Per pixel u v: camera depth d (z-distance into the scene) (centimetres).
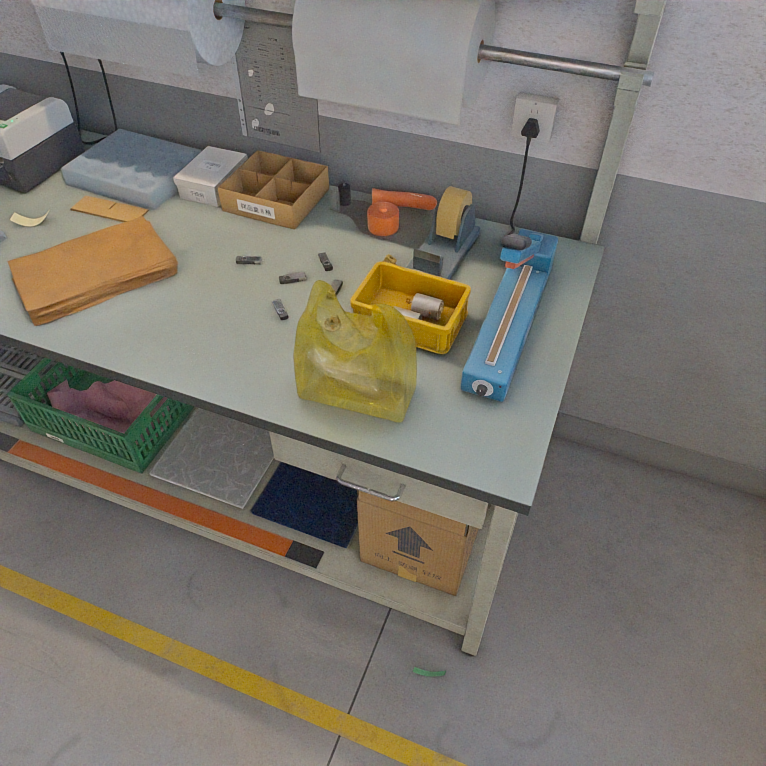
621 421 202.7
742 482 201.5
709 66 127.6
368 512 151.3
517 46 137.9
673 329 172.5
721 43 124.2
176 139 189.3
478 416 121.5
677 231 153.3
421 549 154.3
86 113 195.0
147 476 188.4
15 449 194.3
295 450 129.4
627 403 196.6
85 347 132.8
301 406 122.9
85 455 193.1
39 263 144.7
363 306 130.3
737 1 118.8
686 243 154.6
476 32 120.9
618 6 126.2
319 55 129.5
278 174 164.7
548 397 124.6
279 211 157.2
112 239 150.6
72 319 138.2
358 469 125.7
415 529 148.8
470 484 111.8
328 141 171.0
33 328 136.4
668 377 184.1
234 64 165.4
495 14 135.1
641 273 164.4
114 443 182.1
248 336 135.1
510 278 138.7
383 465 116.6
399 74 126.2
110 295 142.7
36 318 137.3
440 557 153.5
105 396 203.1
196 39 137.2
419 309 135.3
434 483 114.6
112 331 135.9
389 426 119.9
